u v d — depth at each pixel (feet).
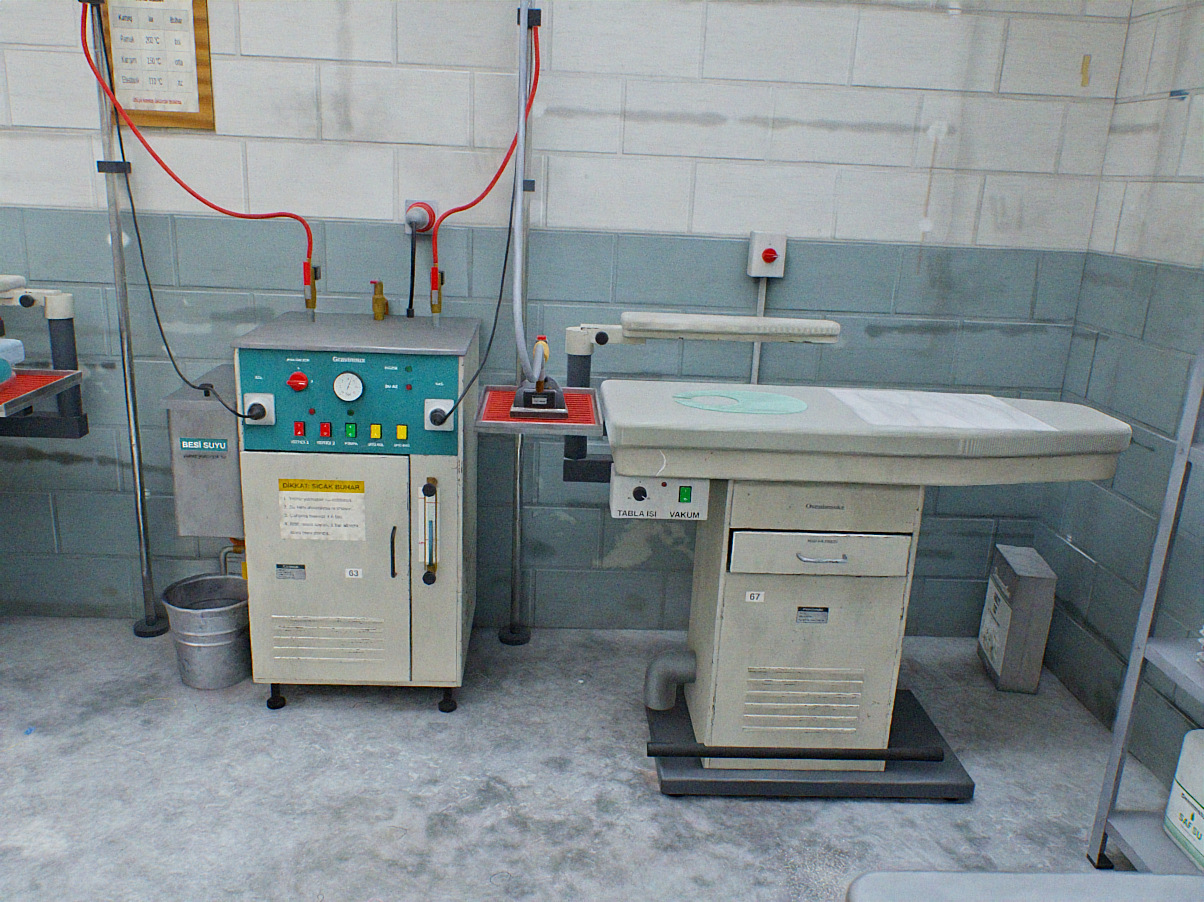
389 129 8.424
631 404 6.836
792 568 6.786
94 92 8.253
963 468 6.575
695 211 8.716
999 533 9.702
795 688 7.096
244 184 8.516
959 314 9.065
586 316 8.941
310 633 7.825
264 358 7.230
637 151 8.551
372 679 7.960
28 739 7.580
